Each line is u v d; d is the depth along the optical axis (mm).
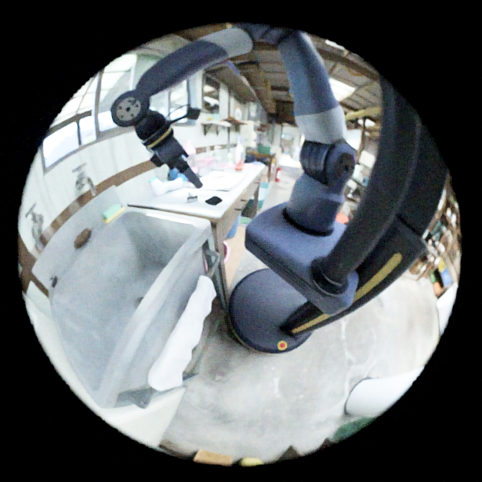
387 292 875
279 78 1227
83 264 252
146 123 114
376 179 77
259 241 282
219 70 416
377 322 671
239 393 471
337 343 656
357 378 360
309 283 218
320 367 548
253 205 1296
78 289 219
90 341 149
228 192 516
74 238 242
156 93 78
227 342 743
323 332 749
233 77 556
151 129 130
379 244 157
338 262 155
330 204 229
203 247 406
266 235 279
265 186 1802
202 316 281
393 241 124
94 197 310
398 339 408
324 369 527
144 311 170
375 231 98
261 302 726
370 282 184
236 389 493
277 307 700
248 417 319
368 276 186
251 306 708
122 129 299
